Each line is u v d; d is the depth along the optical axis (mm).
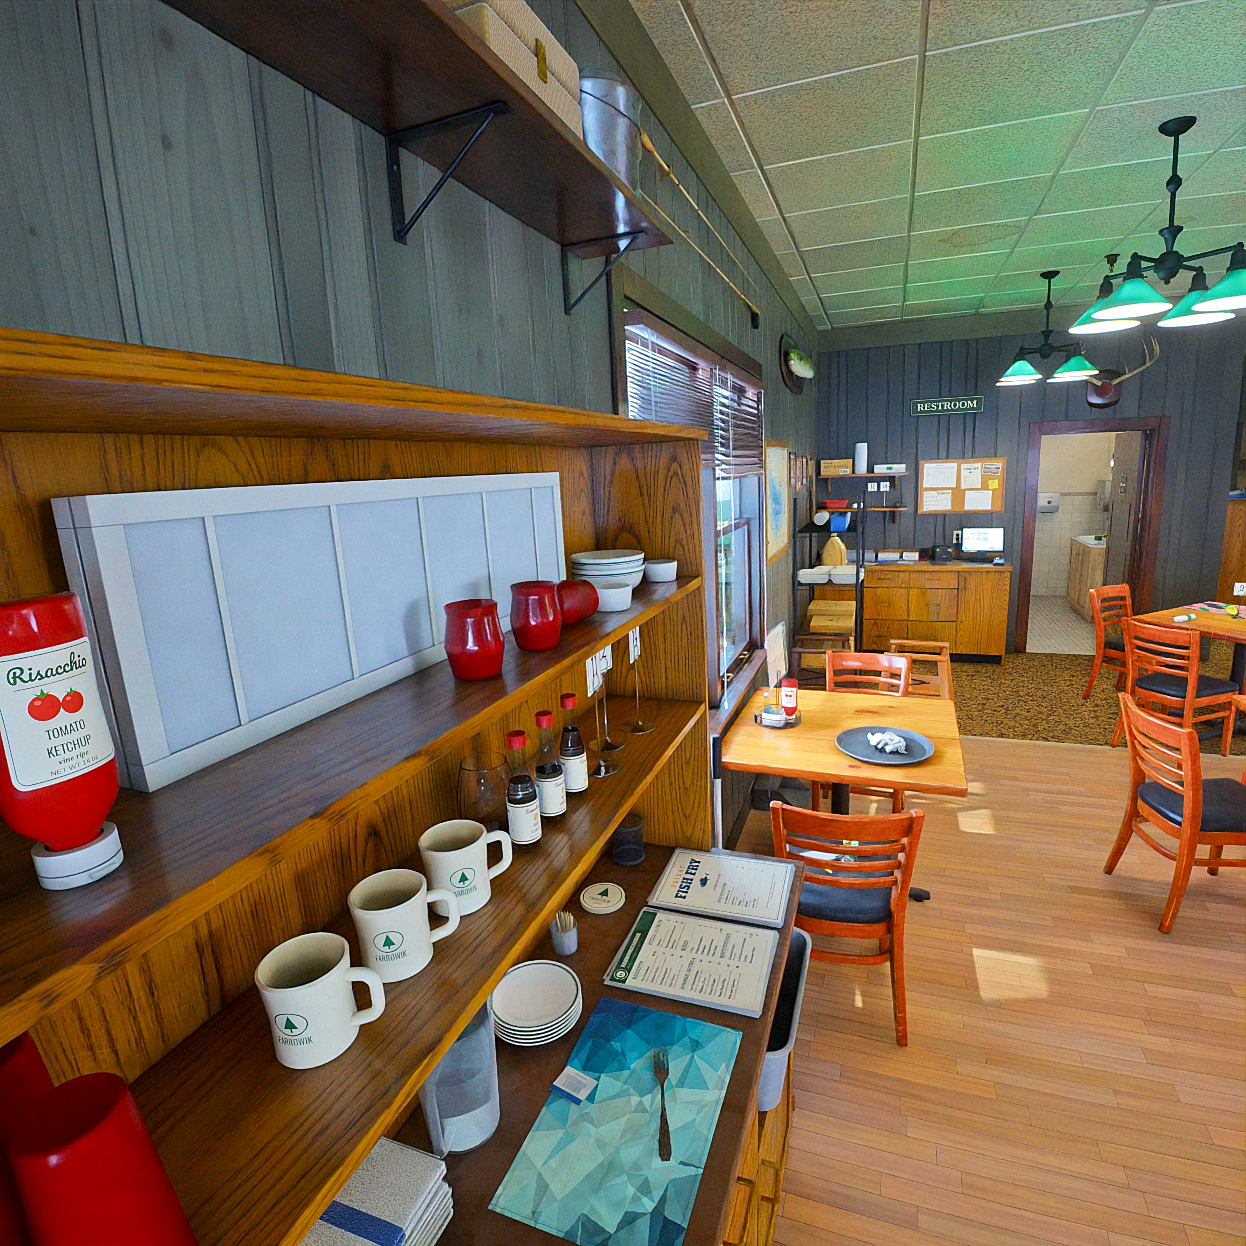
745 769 2515
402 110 846
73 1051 563
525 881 912
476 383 1141
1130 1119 1798
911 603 6042
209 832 478
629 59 1716
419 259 991
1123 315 2580
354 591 764
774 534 4117
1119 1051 2018
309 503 694
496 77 787
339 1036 634
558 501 1223
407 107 839
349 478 858
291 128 766
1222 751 3912
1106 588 4944
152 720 546
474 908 847
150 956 629
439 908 841
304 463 790
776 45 1921
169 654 563
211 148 675
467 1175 903
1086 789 3654
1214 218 3465
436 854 819
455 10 844
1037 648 6372
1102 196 3150
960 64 2039
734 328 2982
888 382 6182
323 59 727
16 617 376
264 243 742
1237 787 2632
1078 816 3387
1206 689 3762
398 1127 975
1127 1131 1765
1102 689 5173
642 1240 811
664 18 1781
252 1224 483
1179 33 1872
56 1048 550
